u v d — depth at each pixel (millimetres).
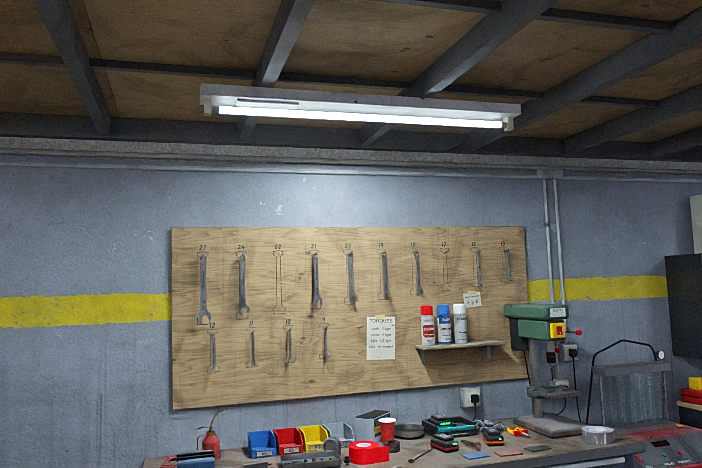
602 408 3043
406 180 3023
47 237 2510
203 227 2684
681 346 3340
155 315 2606
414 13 1700
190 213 2693
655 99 2607
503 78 2270
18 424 2410
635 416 3288
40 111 2478
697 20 1727
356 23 1752
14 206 2485
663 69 2232
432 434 2716
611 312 3310
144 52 1909
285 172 2826
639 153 3416
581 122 2948
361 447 2365
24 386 2430
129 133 2602
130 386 2547
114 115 2568
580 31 1863
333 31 1801
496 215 3157
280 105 2078
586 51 2029
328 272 2832
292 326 2756
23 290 2464
